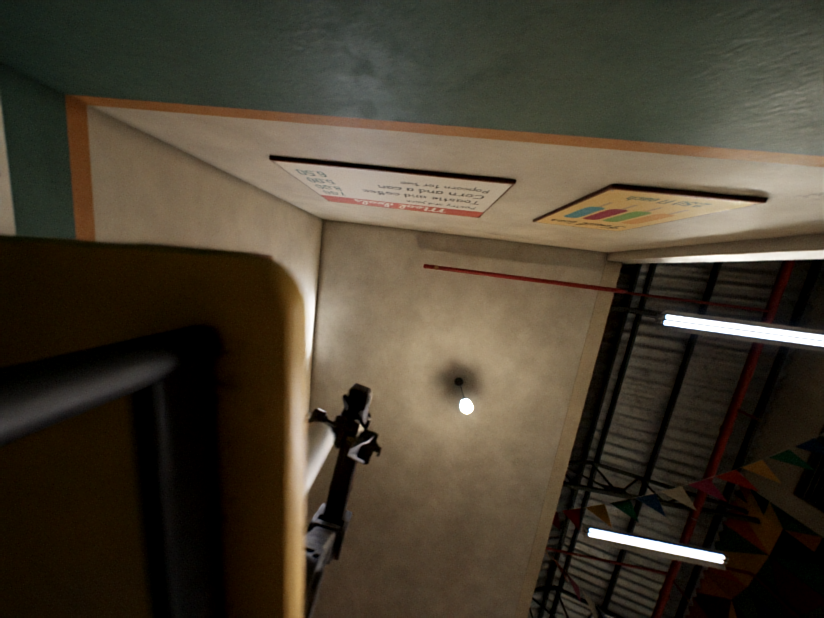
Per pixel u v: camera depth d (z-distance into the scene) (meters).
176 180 0.913
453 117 0.511
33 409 0.084
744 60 0.318
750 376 3.091
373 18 0.325
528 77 0.387
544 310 2.116
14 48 0.472
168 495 0.143
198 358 0.150
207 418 0.165
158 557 0.147
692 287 3.713
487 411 2.299
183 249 0.163
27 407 0.083
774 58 0.311
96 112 0.679
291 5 0.322
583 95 0.409
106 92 0.585
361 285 2.243
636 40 0.310
